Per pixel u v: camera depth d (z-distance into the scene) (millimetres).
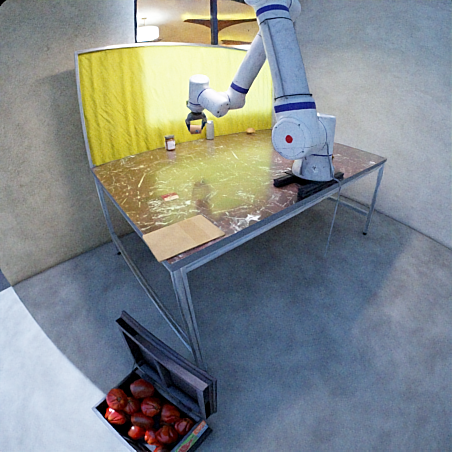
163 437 596
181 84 1581
